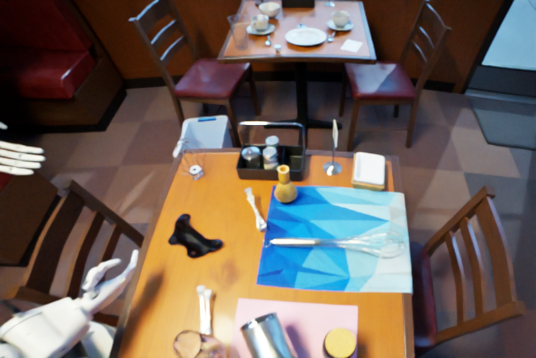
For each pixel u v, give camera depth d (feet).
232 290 2.381
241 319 2.263
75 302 1.712
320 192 2.824
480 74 7.306
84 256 2.716
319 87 7.534
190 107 7.160
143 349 2.144
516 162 6.500
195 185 2.860
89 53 6.059
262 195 2.804
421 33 4.814
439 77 7.279
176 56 6.873
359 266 2.488
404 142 6.609
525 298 4.942
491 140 6.767
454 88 7.545
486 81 7.477
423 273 3.503
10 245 4.610
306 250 2.547
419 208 5.767
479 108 7.359
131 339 2.174
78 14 5.772
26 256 4.914
